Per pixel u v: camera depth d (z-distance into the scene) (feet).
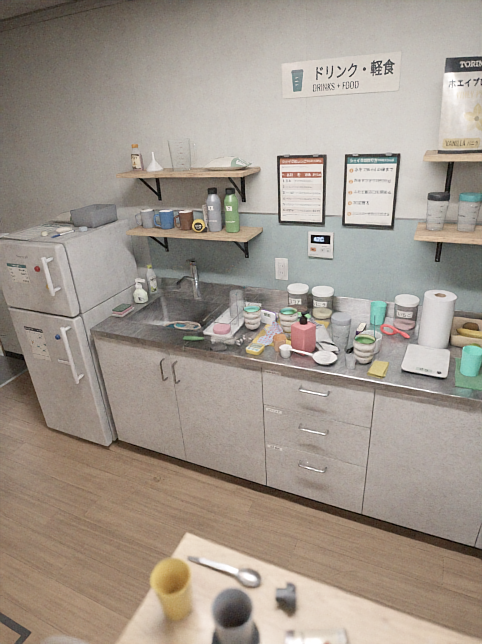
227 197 6.694
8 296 7.576
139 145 7.449
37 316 7.462
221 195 7.205
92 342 7.546
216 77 6.387
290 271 7.276
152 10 6.342
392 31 5.228
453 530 5.795
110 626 5.396
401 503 5.976
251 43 5.975
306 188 6.517
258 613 2.559
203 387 6.638
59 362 7.715
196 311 8.057
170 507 7.086
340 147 6.087
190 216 7.165
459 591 5.519
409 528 6.407
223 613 2.437
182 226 7.233
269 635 2.441
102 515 7.008
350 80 5.654
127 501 7.248
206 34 6.174
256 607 2.593
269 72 6.045
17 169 8.927
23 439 8.866
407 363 5.481
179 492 7.367
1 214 9.748
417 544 6.187
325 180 6.333
